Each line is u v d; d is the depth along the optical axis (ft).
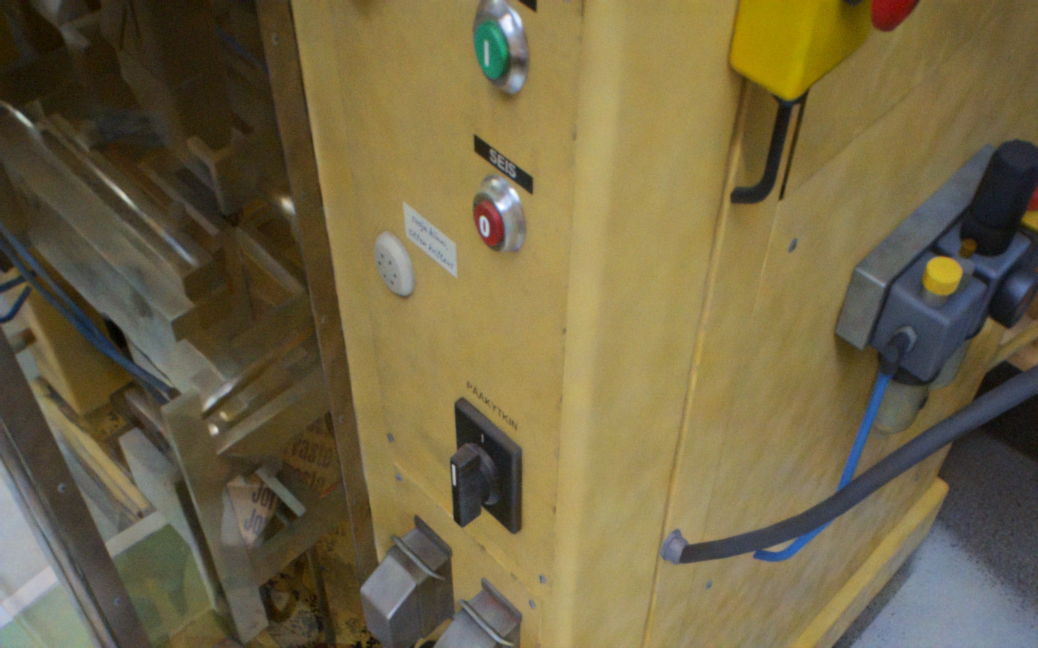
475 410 2.296
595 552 2.453
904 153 2.615
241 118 3.586
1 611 4.250
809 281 2.584
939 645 5.632
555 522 2.319
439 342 2.281
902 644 5.629
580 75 1.571
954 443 6.427
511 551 2.550
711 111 1.809
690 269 2.058
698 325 2.238
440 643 2.695
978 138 2.990
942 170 2.902
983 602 5.792
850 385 3.341
